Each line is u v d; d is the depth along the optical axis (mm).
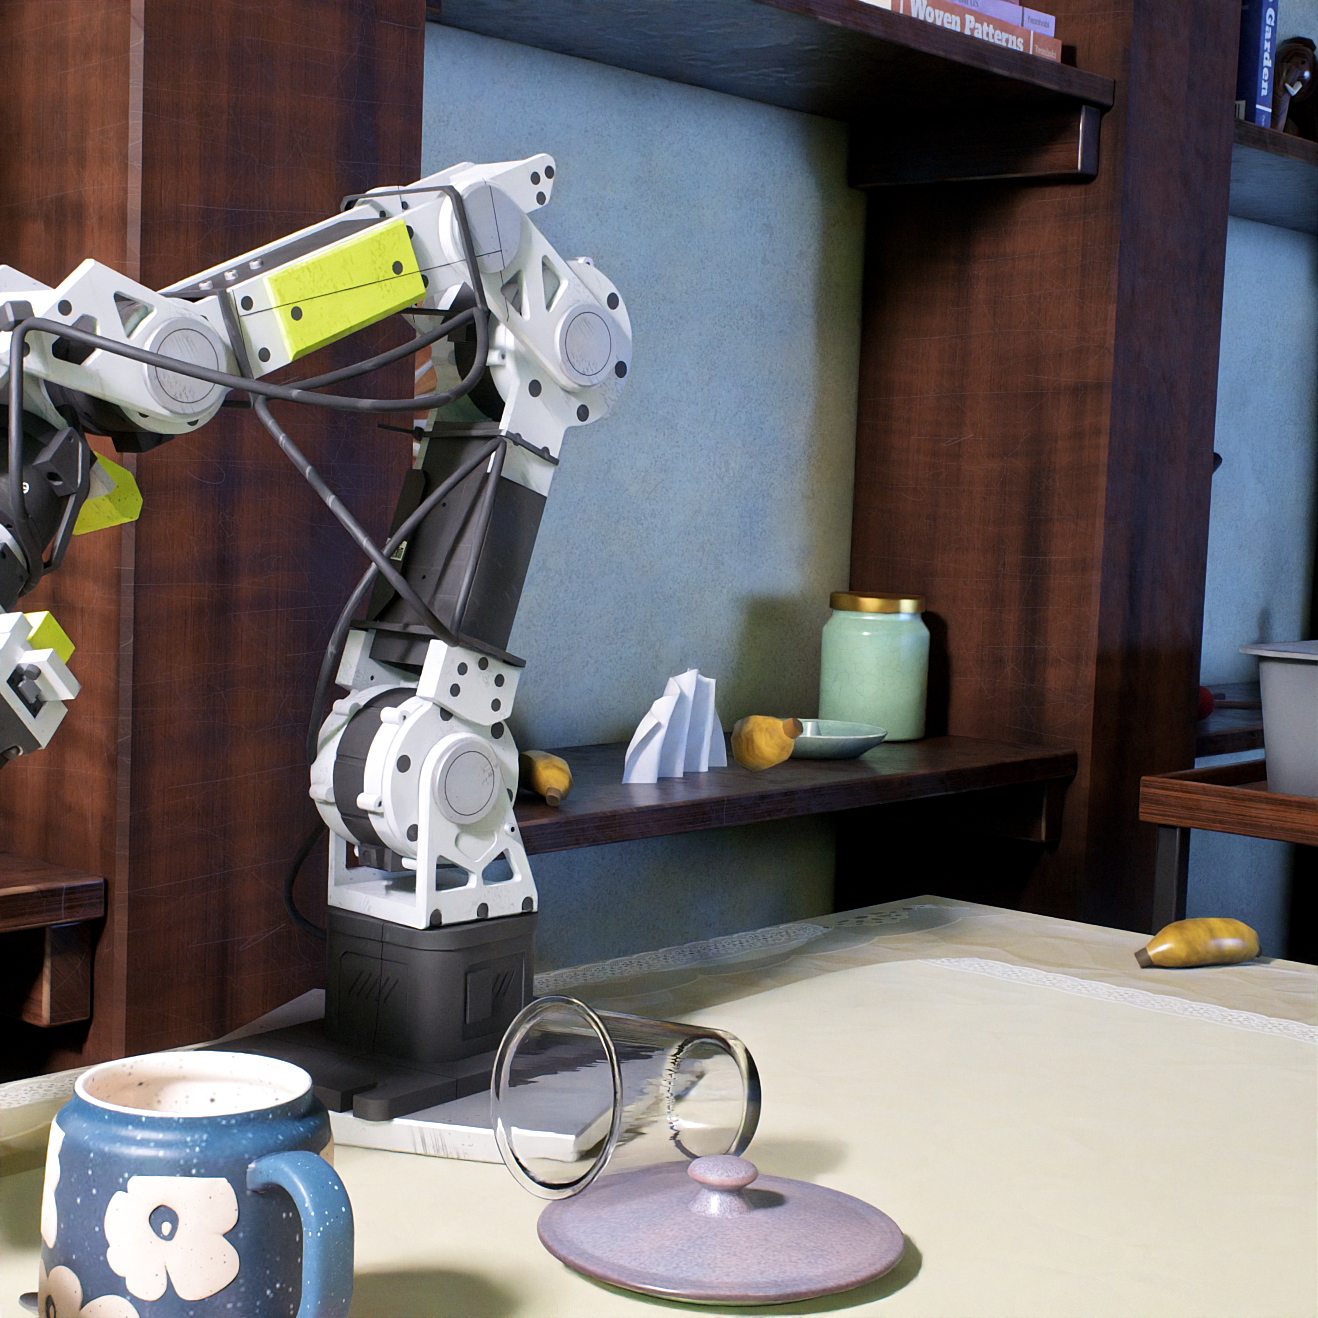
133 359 895
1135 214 2001
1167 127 2030
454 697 1084
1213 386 2139
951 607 2110
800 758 1877
